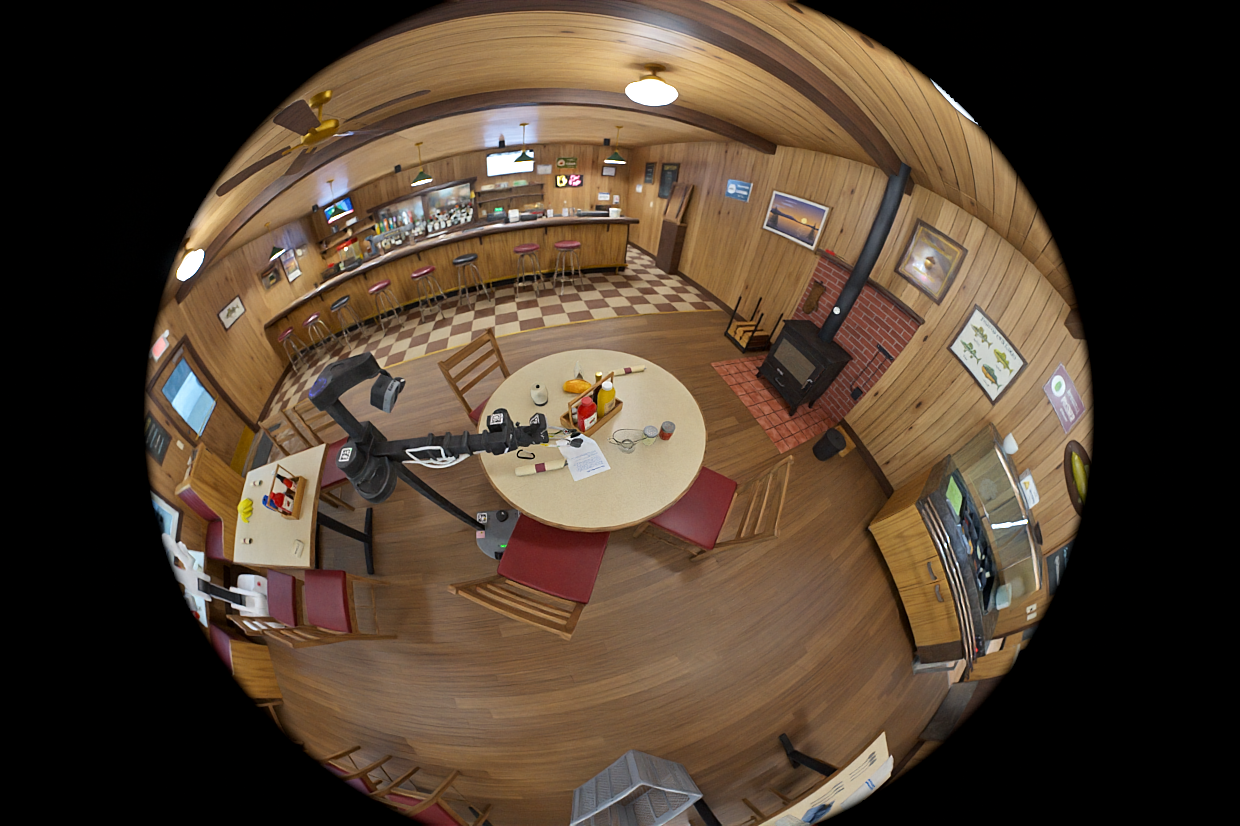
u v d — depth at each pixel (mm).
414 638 896
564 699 834
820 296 2041
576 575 990
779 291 2572
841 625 1049
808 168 1368
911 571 947
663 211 3712
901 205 788
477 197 3758
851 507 1694
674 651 1079
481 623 1084
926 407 1277
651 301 3534
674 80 633
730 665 992
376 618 800
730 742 570
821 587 1281
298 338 2058
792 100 465
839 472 1927
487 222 4029
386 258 2229
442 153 2196
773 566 1421
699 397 2368
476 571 1292
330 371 387
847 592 1218
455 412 2044
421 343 2658
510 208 4286
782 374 2264
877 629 932
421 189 2993
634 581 1366
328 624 491
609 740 643
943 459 1098
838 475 1906
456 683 769
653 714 786
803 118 636
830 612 1139
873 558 1364
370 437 520
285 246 1387
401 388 569
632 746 611
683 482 1004
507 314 3092
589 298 3458
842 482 1858
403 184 2671
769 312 2838
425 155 1953
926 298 1014
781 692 792
